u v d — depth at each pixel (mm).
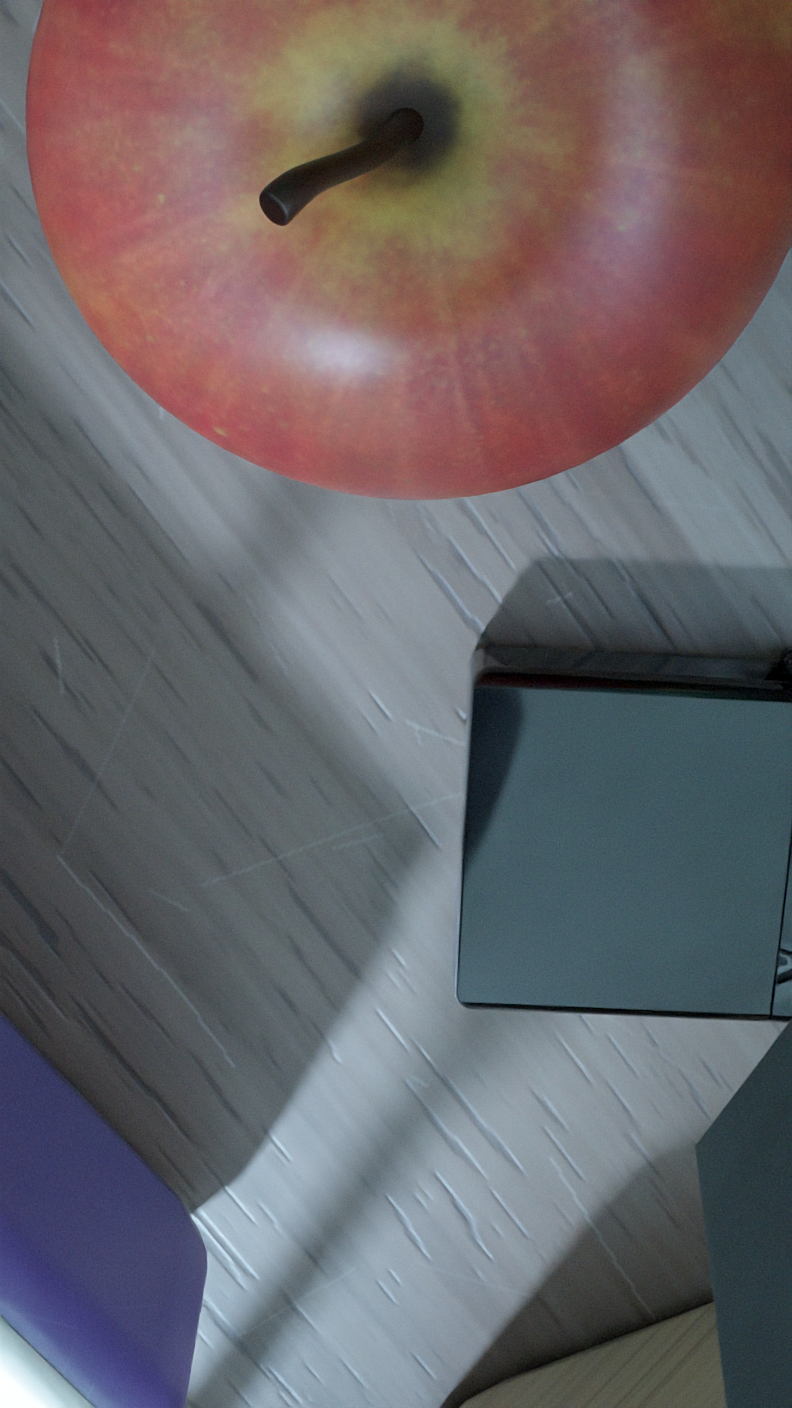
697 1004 231
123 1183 231
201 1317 262
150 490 219
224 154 151
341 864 238
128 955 242
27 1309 203
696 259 156
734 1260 93
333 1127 252
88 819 235
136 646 227
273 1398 268
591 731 218
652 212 152
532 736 218
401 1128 252
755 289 164
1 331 212
